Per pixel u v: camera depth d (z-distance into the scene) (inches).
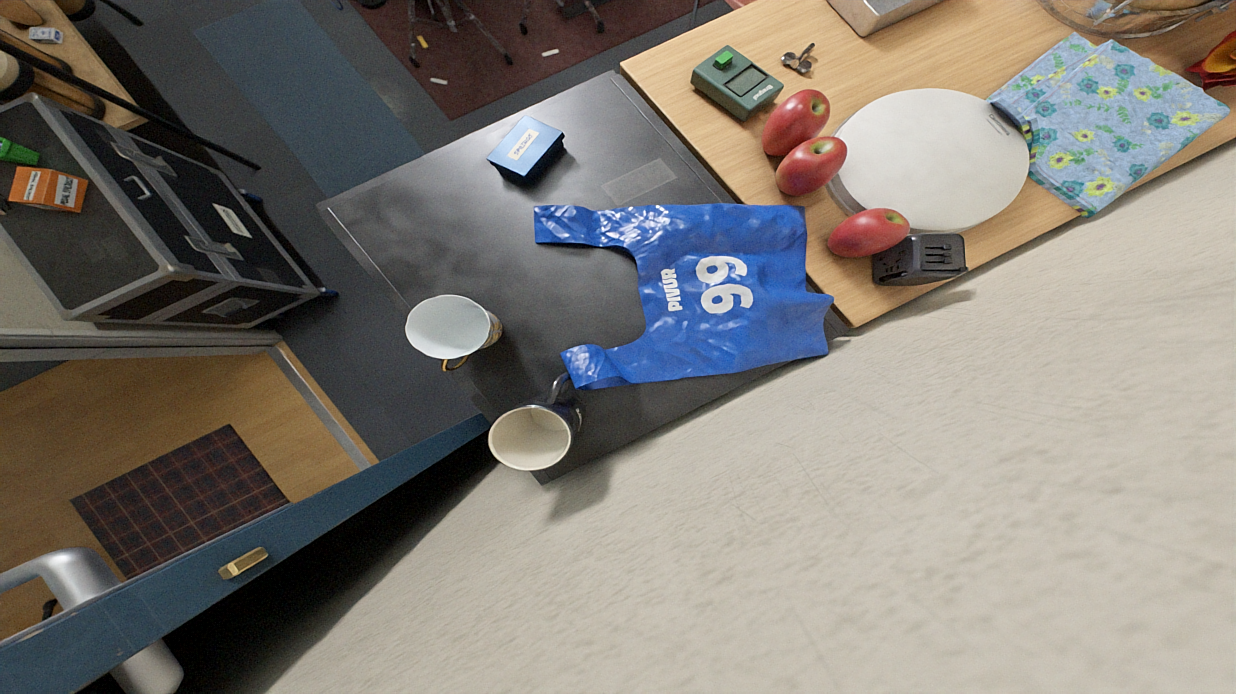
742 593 4.65
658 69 13.34
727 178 13.07
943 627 3.26
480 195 12.95
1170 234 8.99
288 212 48.88
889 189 12.19
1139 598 2.83
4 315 27.10
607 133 13.15
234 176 49.16
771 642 3.86
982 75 13.43
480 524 12.89
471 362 12.54
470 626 6.89
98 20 50.54
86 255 29.27
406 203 12.91
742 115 12.74
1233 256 6.76
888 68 13.42
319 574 17.40
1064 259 10.81
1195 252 7.56
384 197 12.92
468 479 23.68
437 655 6.49
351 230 12.82
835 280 12.85
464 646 6.37
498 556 9.43
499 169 12.67
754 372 12.60
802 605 4.10
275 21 50.52
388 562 13.76
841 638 3.57
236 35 50.33
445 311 10.85
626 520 8.03
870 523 4.76
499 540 10.50
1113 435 4.32
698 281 12.65
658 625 4.80
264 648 11.09
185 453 46.36
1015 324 8.27
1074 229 13.33
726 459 8.60
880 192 12.18
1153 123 12.69
